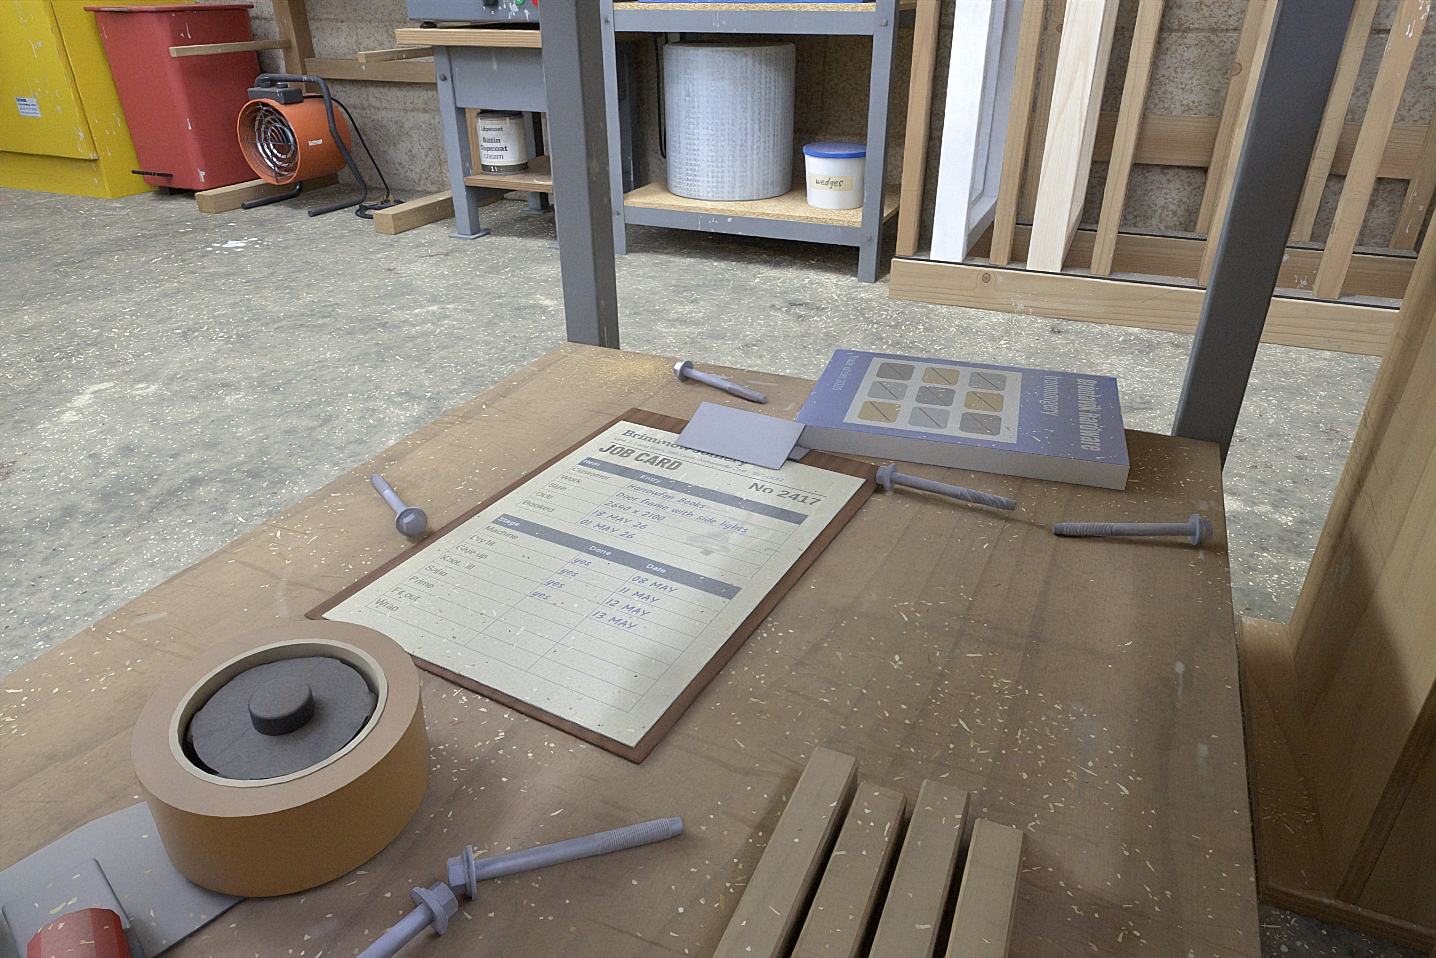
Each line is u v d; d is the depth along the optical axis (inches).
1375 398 28.17
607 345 36.57
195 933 13.87
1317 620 29.59
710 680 18.67
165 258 80.99
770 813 15.80
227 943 13.72
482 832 15.48
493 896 14.40
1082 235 75.47
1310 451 46.83
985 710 17.99
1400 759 21.04
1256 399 52.62
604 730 17.35
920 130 64.04
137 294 71.66
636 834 15.04
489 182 83.30
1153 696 18.31
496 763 16.85
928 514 24.58
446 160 103.15
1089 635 20.02
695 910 14.16
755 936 12.91
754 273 75.79
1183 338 61.57
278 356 59.59
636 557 22.54
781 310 67.27
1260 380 55.09
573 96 31.98
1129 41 72.58
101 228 91.07
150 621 20.66
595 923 13.97
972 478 26.34
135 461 46.61
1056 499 25.25
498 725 17.71
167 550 39.27
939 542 23.36
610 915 14.09
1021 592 21.44
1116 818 15.66
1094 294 63.61
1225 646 19.67
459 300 69.83
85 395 54.12
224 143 102.24
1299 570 37.46
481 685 18.54
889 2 63.93
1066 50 58.36
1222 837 15.30
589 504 24.83
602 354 35.25
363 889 14.52
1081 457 25.73
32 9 94.25
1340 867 23.26
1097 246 62.69
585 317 35.78
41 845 15.30
